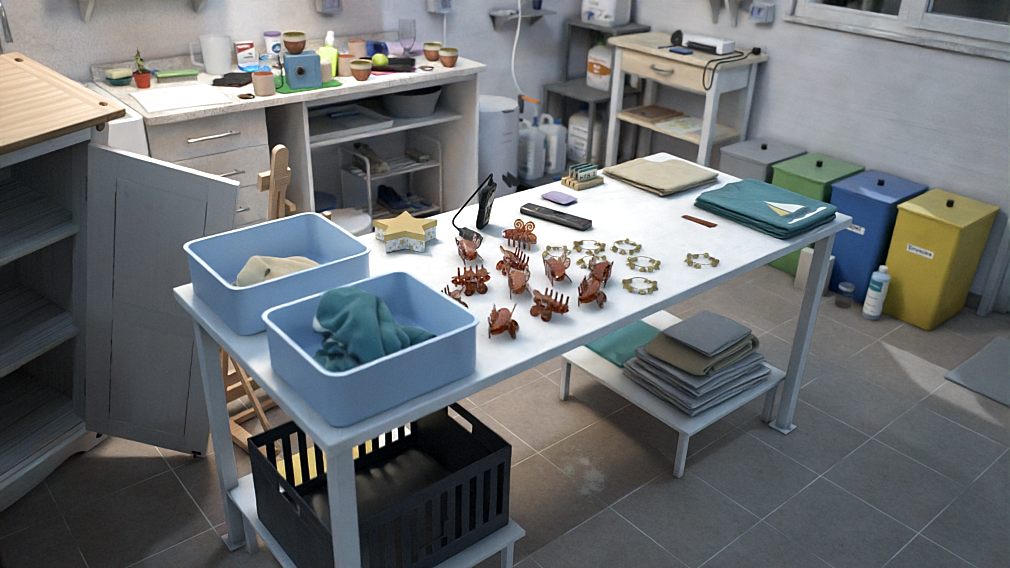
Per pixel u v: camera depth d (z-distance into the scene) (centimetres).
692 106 460.2
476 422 213.3
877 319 361.2
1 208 222.2
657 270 216.0
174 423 258.0
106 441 272.0
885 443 283.7
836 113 396.2
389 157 435.9
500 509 216.0
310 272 184.7
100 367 246.9
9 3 301.9
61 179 225.9
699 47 416.2
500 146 421.7
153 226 219.1
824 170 383.6
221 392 211.1
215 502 248.3
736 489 260.5
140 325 237.5
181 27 343.8
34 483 250.0
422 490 188.6
